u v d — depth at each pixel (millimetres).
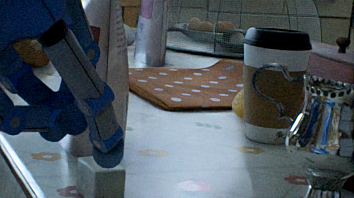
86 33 509
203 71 1077
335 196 535
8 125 480
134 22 1726
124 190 545
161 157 671
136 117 809
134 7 1724
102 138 483
